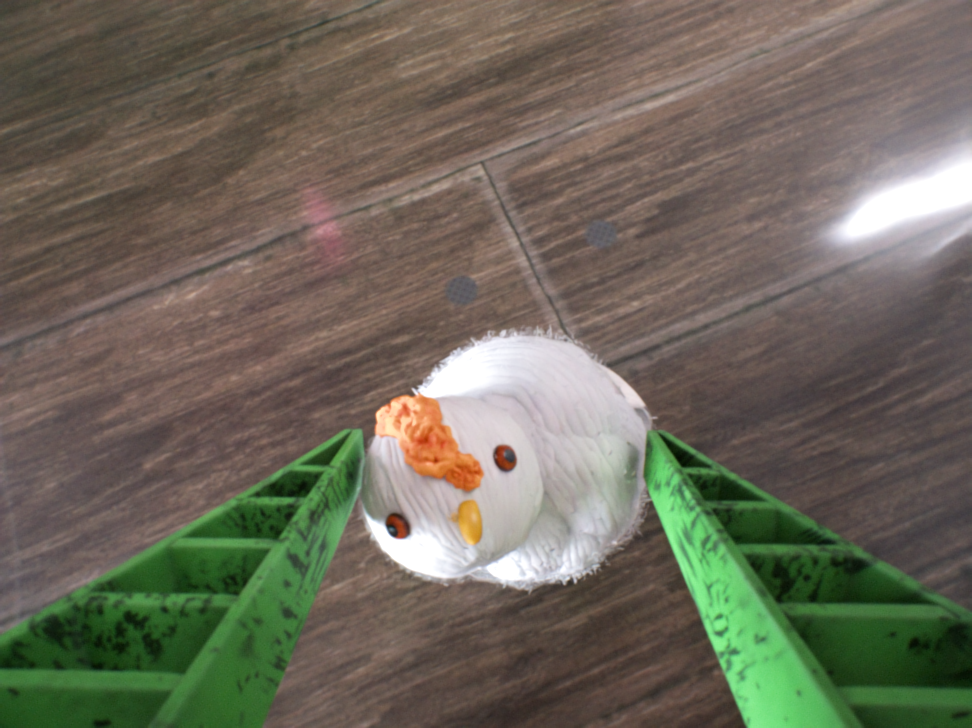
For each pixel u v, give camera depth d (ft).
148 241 0.840
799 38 0.870
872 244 0.765
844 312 0.740
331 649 0.663
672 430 0.711
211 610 0.263
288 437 0.740
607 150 0.835
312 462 0.422
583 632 0.651
